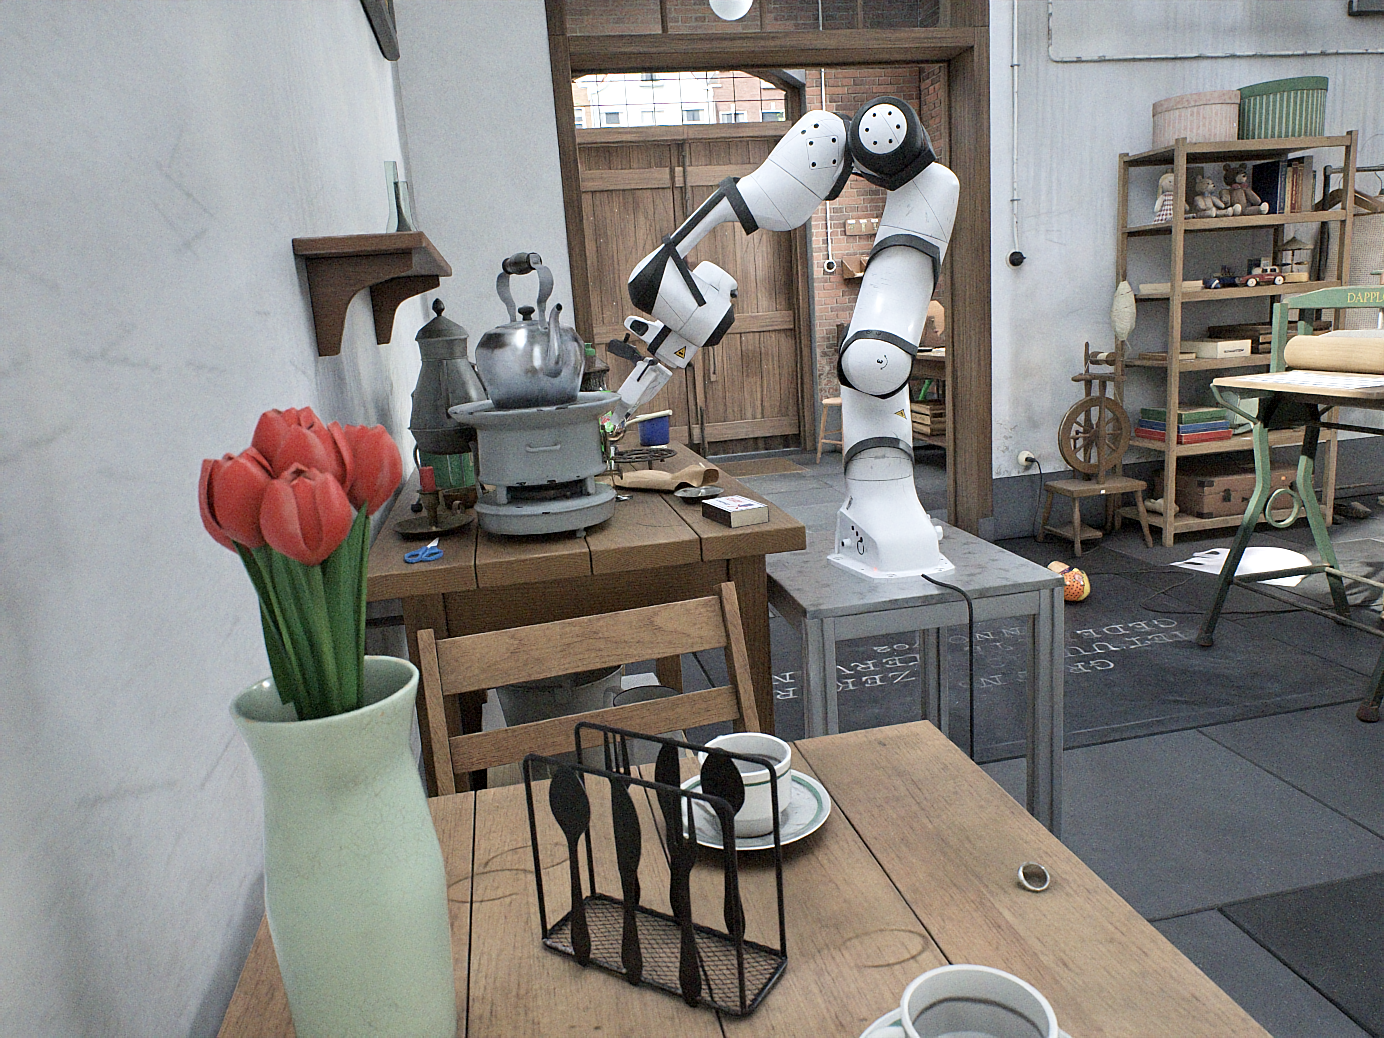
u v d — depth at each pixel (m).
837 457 7.244
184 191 0.838
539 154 3.836
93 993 0.520
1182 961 0.627
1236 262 4.532
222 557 0.831
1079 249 4.365
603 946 0.683
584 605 1.507
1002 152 4.208
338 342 1.386
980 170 4.192
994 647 3.223
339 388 1.529
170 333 0.761
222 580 0.824
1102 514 4.649
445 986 0.574
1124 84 4.258
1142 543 4.344
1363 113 4.513
